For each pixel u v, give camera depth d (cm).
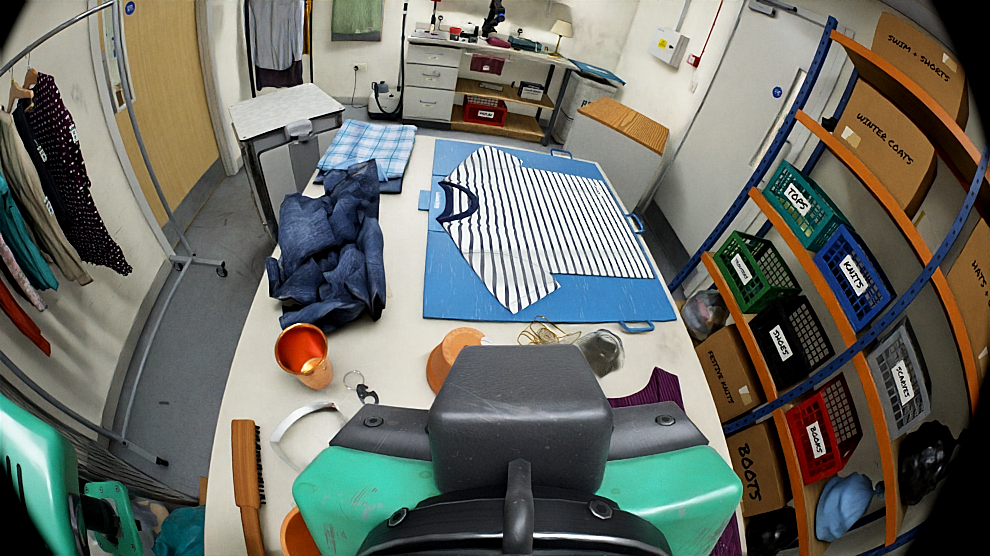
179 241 149.7
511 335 59.3
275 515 29.2
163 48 91.3
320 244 54.4
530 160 105.0
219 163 186.7
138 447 61.9
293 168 101.1
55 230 29.0
